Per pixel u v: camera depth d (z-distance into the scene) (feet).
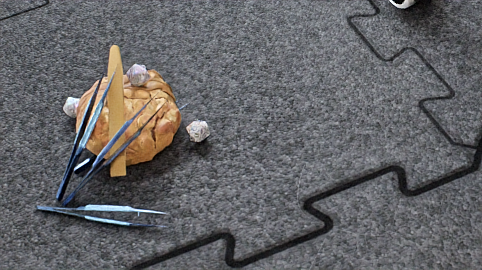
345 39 3.122
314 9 3.269
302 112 2.816
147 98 2.644
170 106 2.674
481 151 2.678
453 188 2.557
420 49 3.076
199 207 2.488
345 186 2.561
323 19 3.219
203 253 2.353
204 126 2.668
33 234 2.384
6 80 2.941
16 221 2.421
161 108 2.638
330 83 2.931
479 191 2.548
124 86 2.651
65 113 2.804
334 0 3.315
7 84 2.923
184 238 2.394
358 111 2.821
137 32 3.162
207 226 2.431
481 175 2.598
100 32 3.165
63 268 2.292
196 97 2.872
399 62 3.019
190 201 2.505
